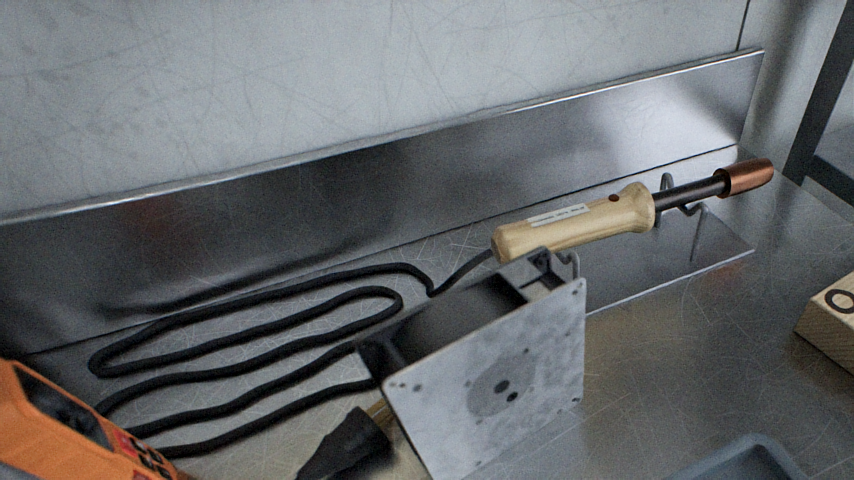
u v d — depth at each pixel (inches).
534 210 19.81
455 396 10.30
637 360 15.21
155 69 12.29
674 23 17.79
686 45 18.66
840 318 14.28
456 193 17.97
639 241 18.41
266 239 15.88
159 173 13.78
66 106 12.09
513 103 17.09
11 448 8.91
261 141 14.34
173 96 12.78
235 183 14.31
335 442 12.26
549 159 18.80
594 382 14.70
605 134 19.18
